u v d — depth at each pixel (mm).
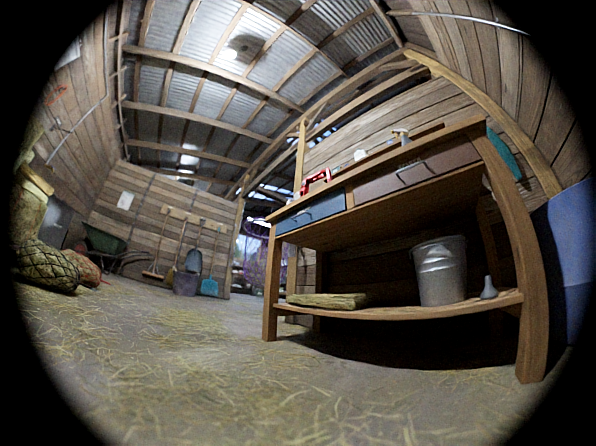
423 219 715
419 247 545
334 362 578
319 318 1183
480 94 521
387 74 1927
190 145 3177
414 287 823
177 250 2665
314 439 144
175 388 210
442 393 190
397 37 1062
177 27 643
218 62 1492
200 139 3108
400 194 542
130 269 1895
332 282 1306
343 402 277
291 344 840
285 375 449
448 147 402
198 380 292
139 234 2176
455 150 380
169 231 2667
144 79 1128
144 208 2331
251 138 3550
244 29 1060
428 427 103
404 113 1146
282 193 6663
